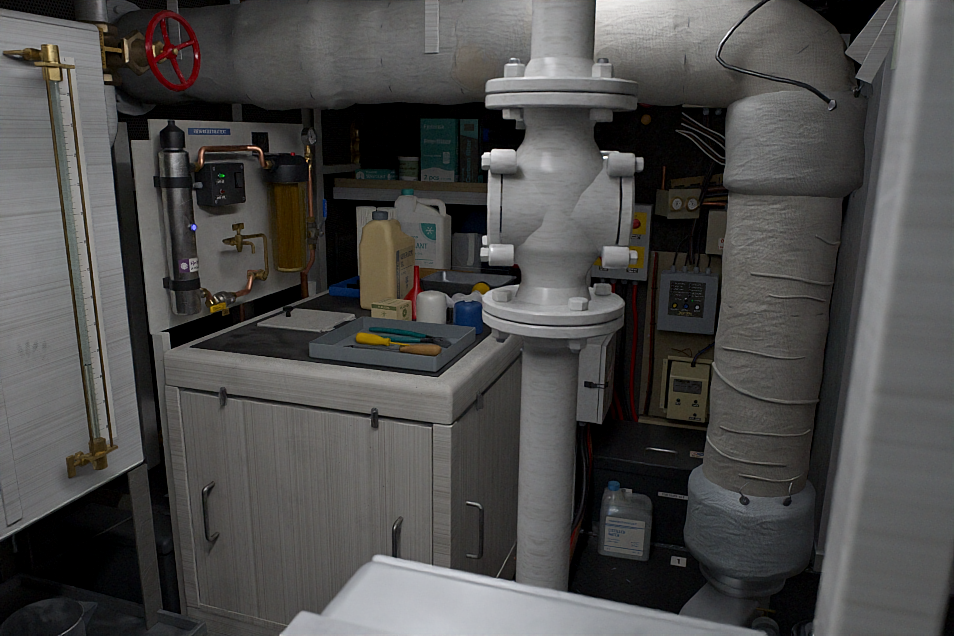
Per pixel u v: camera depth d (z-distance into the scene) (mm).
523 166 686
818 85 1367
